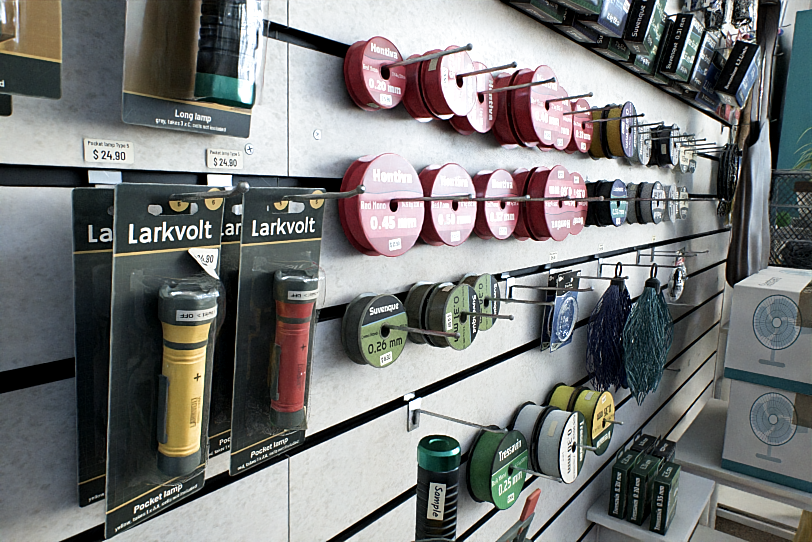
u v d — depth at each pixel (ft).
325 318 1.620
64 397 1.085
